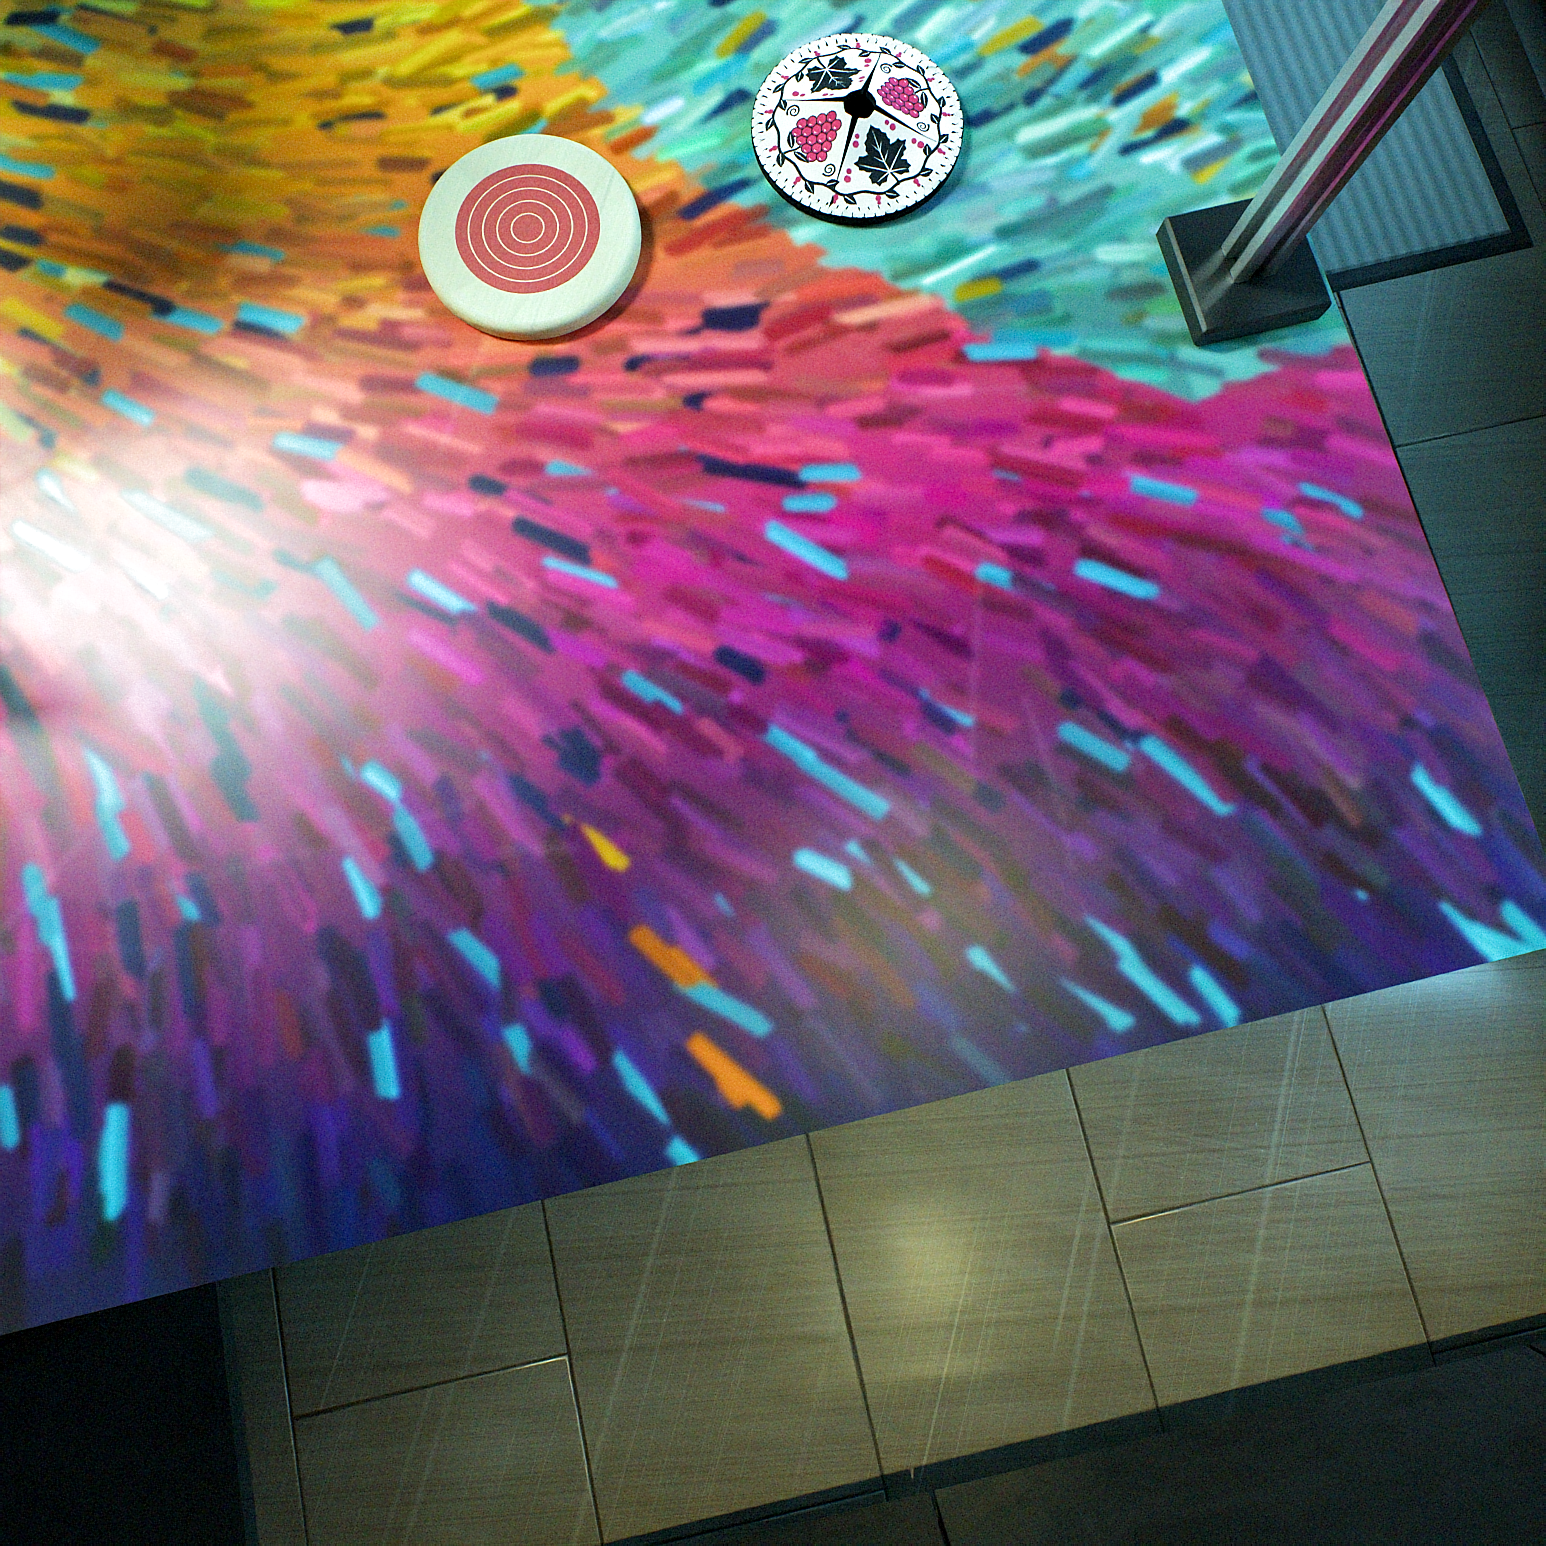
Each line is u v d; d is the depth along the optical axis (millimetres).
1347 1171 1080
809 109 450
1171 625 418
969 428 434
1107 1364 1048
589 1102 386
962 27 470
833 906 398
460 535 427
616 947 396
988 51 467
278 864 403
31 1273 376
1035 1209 1076
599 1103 386
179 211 456
